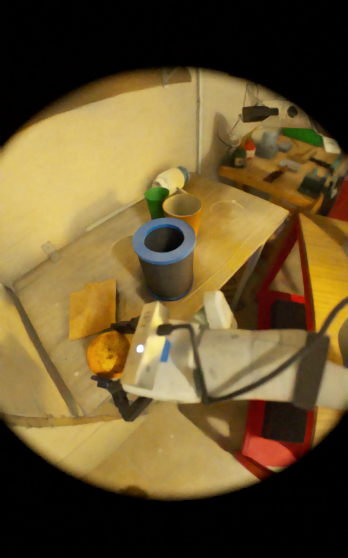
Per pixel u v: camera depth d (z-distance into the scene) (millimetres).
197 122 678
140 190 689
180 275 377
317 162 904
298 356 141
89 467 711
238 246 527
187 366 201
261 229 560
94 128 454
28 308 461
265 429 770
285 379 149
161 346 202
